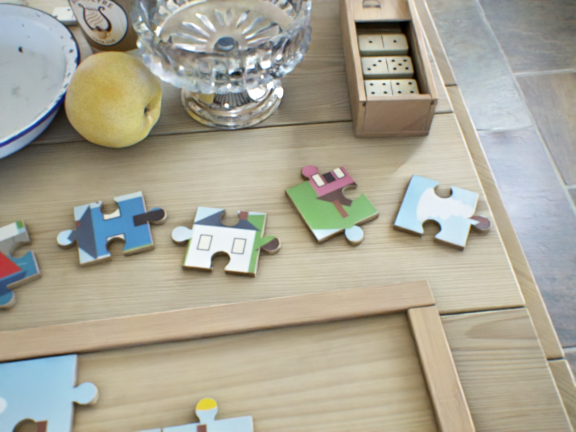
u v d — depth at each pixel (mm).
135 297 439
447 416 372
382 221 478
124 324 411
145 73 491
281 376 397
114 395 390
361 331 415
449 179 503
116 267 454
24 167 515
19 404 381
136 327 410
